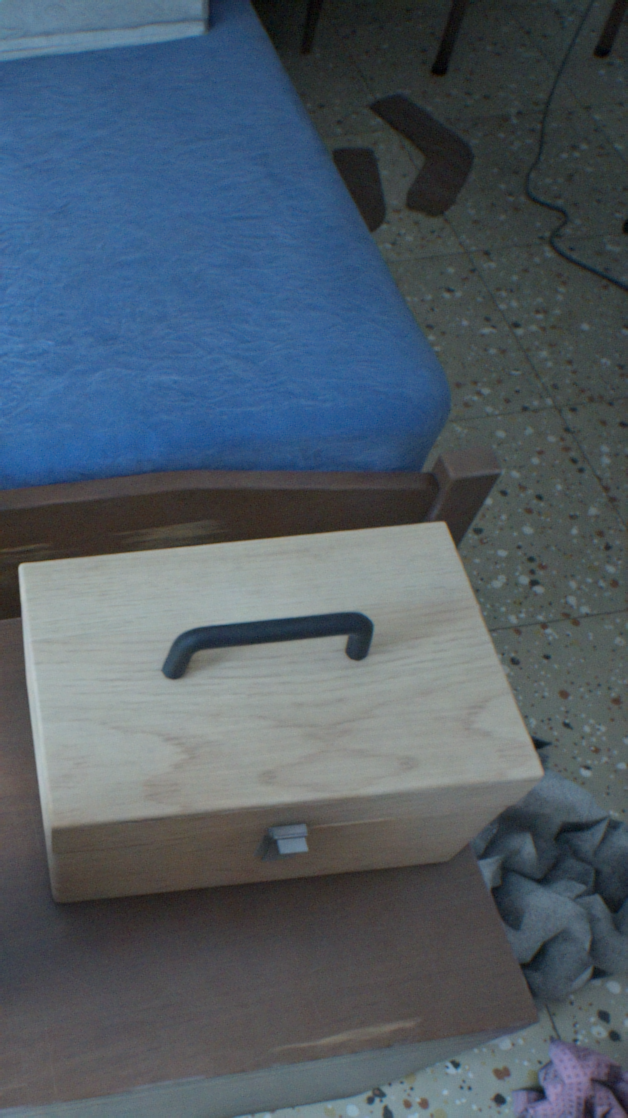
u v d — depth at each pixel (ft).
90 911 2.204
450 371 4.983
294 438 2.575
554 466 4.660
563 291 5.244
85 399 2.581
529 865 3.511
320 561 2.038
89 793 1.804
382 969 2.121
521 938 3.282
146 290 2.797
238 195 2.986
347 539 2.063
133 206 2.983
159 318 2.738
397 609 1.975
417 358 2.624
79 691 1.908
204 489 2.526
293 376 2.598
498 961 2.121
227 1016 2.085
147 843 1.903
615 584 4.325
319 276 2.789
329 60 6.381
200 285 2.801
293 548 2.056
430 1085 3.361
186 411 2.551
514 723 1.843
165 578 2.030
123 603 2.004
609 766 3.907
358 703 1.875
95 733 1.863
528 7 6.622
